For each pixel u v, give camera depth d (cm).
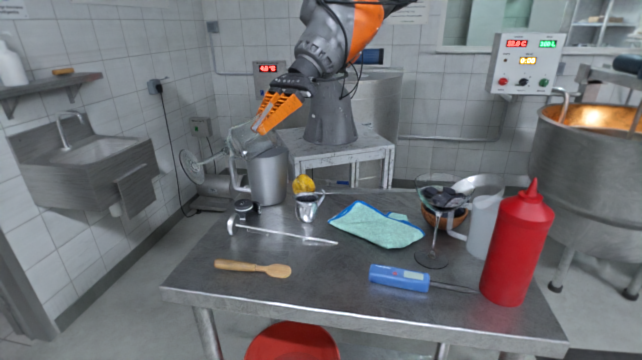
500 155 264.5
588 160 139.8
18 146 132.1
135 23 191.9
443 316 56.2
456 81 247.0
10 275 134.7
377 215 83.7
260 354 104.3
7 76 120.5
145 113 206.3
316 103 130.5
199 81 264.1
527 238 51.1
